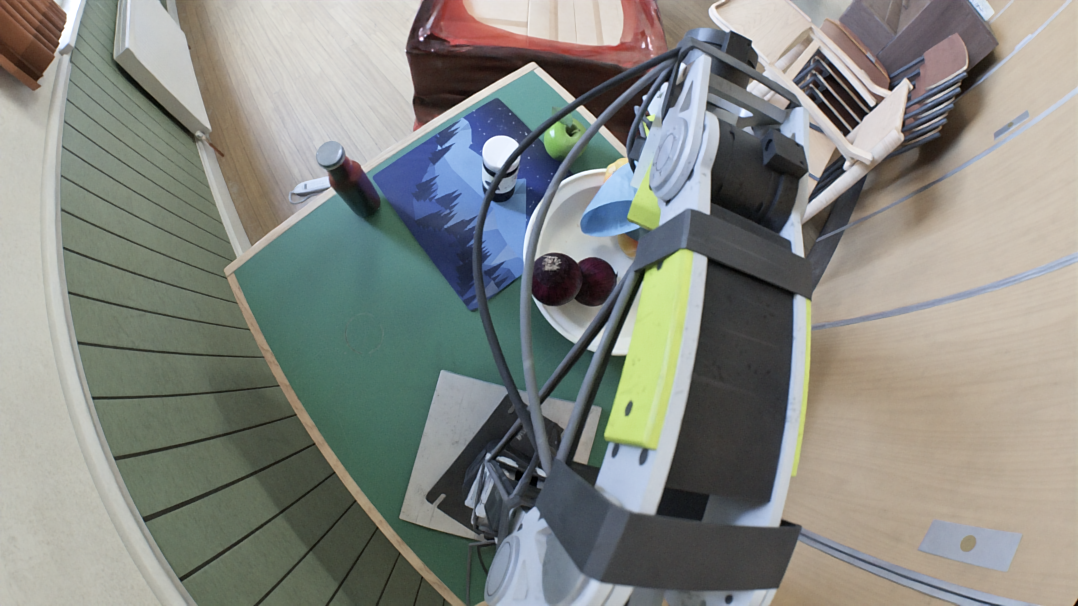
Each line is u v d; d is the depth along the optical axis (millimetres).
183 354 594
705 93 158
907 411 352
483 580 406
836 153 907
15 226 292
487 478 326
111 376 373
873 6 898
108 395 346
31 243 319
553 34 1033
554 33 1035
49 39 396
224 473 475
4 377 181
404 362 533
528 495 225
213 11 1889
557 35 1033
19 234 297
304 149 1469
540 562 108
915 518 188
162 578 205
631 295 165
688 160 153
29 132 373
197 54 1735
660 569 69
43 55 372
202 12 1899
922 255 575
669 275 131
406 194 626
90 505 203
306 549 493
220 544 344
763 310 118
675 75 184
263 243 597
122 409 356
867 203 1061
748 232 129
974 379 238
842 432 475
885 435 365
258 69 1652
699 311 115
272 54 1688
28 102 381
